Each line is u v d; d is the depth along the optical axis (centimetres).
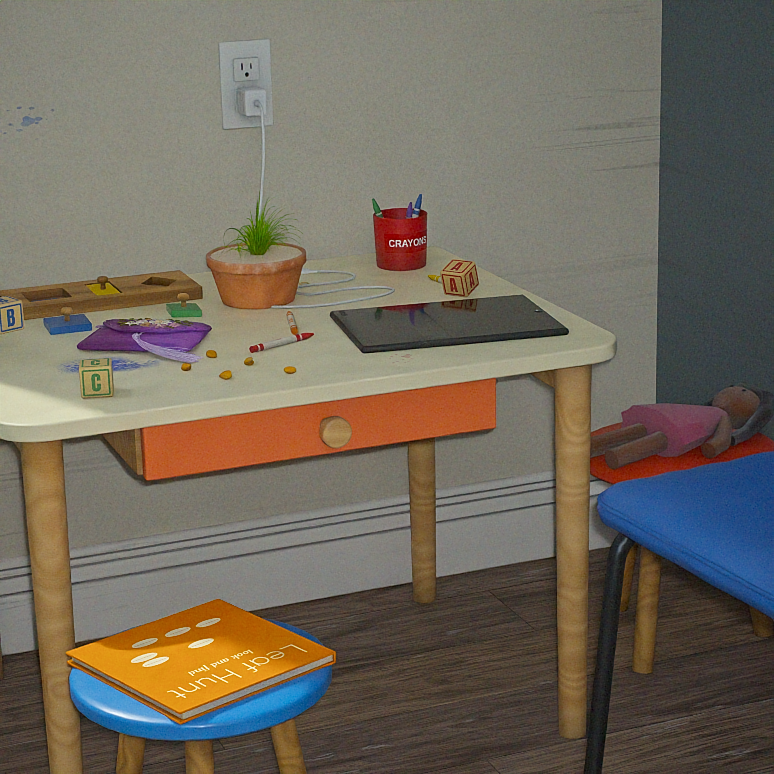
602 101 281.5
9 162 252.1
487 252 280.9
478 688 255.2
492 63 273.6
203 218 263.7
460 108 273.6
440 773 233.6
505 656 264.3
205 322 238.6
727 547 177.1
